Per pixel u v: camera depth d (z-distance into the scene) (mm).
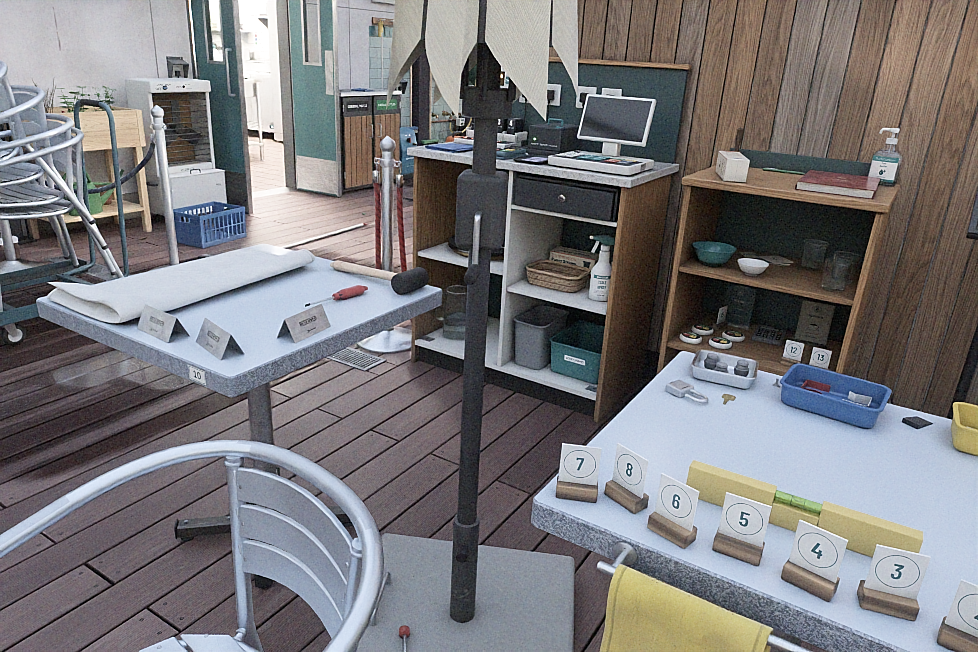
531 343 2879
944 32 2234
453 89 1131
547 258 3066
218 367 1380
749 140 2635
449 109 8462
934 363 2515
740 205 2636
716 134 2707
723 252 2351
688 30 2640
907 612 830
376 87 7307
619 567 911
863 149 2445
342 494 987
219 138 5608
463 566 1613
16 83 4506
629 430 1225
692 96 2700
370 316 1677
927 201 2388
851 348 2363
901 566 828
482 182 1282
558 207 2566
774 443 1208
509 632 1654
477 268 1296
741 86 2597
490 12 1106
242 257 2029
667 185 2788
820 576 865
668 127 2756
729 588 887
